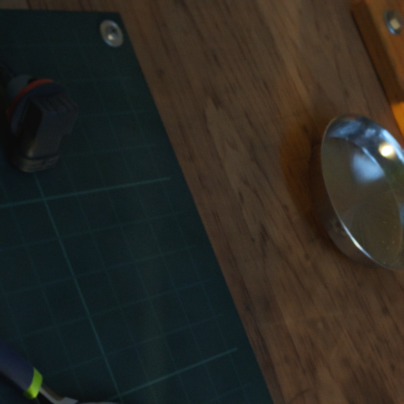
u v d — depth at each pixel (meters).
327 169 0.575
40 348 0.395
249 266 0.512
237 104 0.552
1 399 0.374
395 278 0.612
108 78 0.477
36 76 0.443
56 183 0.430
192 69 0.533
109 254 0.439
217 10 0.569
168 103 0.509
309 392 0.514
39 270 0.408
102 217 0.444
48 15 0.462
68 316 0.411
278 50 0.601
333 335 0.545
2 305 0.388
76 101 0.456
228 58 0.561
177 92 0.517
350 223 0.574
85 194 0.441
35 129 0.398
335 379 0.533
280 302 0.521
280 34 0.609
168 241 0.470
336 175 0.580
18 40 0.442
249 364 0.482
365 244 0.578
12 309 0.391
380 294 0.593
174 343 0.450
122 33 0.496
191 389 0.448
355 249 0.549
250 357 0.484
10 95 0.406
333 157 0.584
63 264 0.418
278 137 0.570
